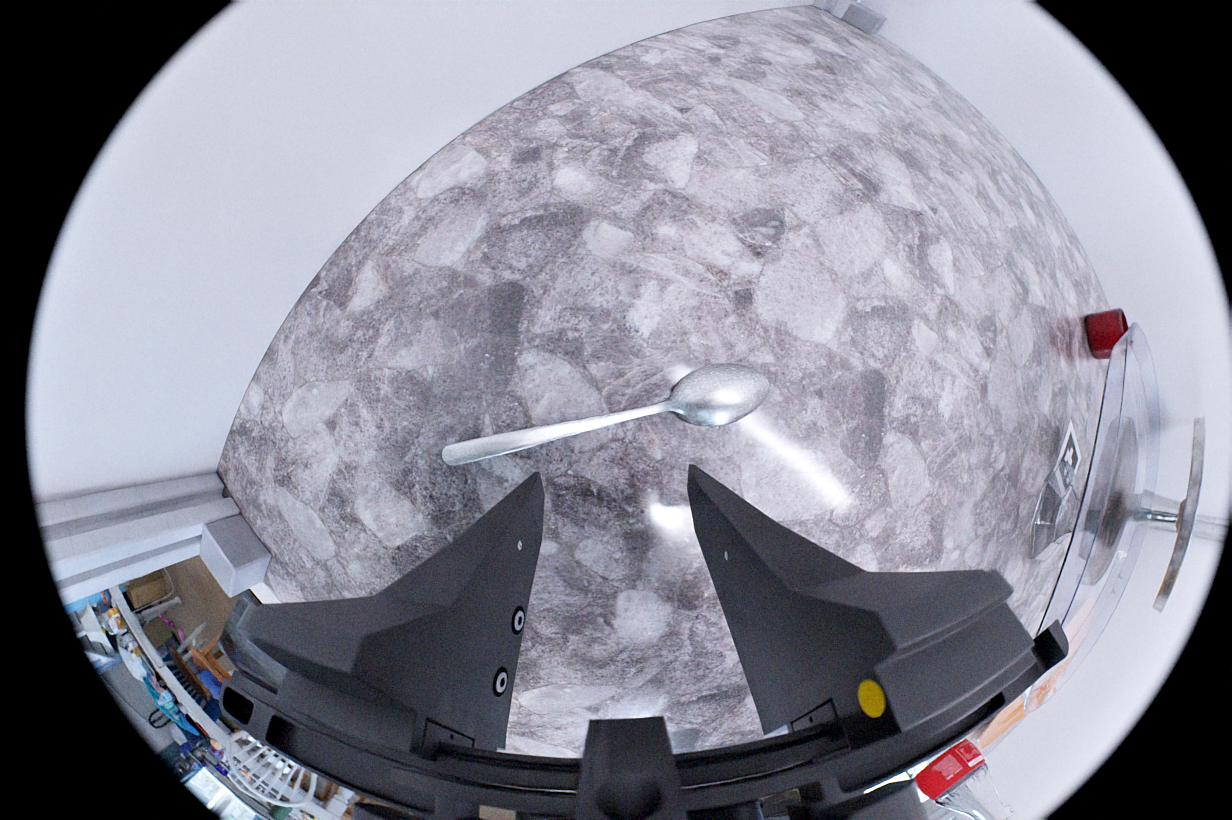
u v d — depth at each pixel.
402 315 0.146
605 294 0.151
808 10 0.158
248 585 0.122
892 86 0.162
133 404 0.055
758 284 0.155
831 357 0.157
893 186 0.160
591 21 0.111
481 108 0.137
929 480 0.162
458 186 0.146
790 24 0.157
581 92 0.149
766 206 0.155
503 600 0.069
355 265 0.144
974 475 0.164
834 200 0.157
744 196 0.154
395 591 0.051
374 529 0.146
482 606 0.060
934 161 0.163
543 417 0.150
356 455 0.145
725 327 0.154
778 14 0.156
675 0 0.115
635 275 0.152
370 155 0.111
